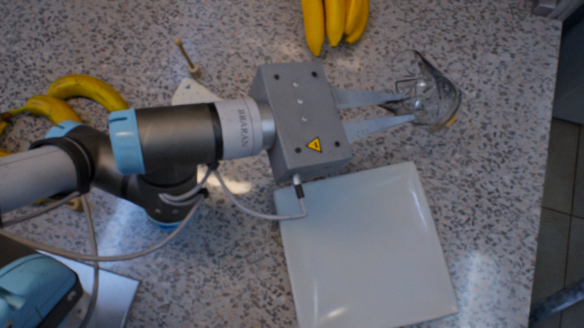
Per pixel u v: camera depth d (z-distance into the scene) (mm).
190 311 555
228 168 613
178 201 391
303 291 545
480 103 641
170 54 670
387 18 687
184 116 339
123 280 556
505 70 658
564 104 1370
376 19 687
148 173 352
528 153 617
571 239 1377
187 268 572
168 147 331
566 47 1396
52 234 587
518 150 618
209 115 347
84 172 376
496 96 644
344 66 662
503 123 631
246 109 363
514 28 680
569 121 1500
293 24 685
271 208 595
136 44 676
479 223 587
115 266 573
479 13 689
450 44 672
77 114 614
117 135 315
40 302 210
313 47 628
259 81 400
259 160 617
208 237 584
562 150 1468
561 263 1354
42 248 294
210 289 563
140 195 393
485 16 687
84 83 616
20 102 647
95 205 598
